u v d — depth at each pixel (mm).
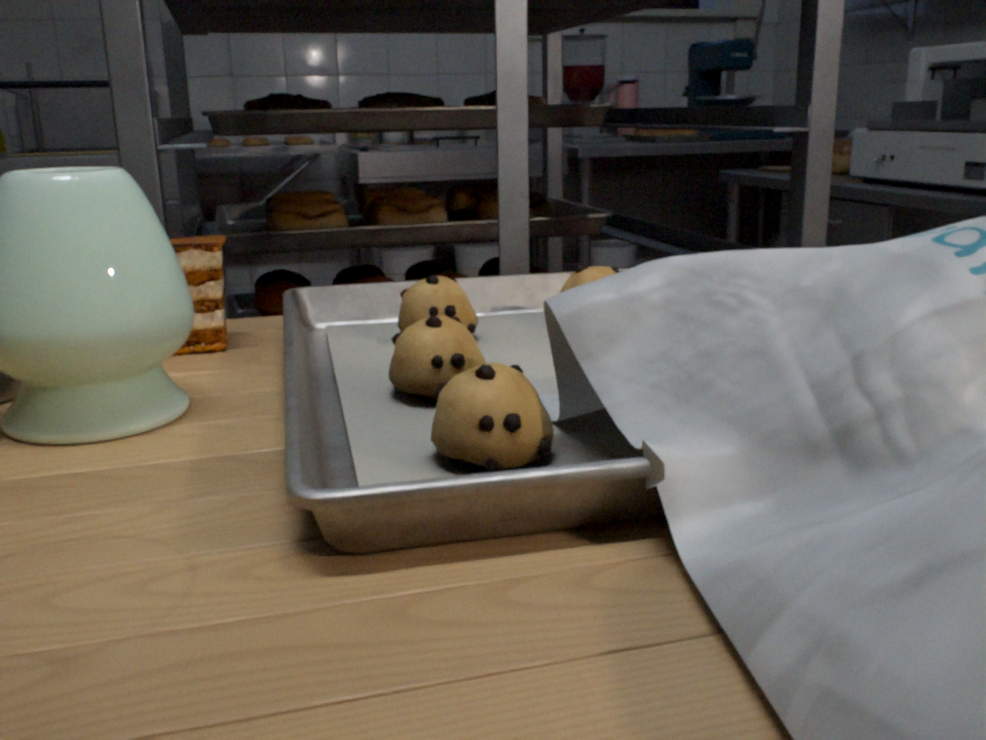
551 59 1336
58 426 376
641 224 1068
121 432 381
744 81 4126
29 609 251
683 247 971
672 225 4209
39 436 375
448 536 279
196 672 221
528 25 1185
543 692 211
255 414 410
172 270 392
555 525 286
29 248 355
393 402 410
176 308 389
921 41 3264
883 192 2524
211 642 233
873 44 3505
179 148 623
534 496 278
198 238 526
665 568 266
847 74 3667
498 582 260
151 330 376
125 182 381
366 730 199
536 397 330
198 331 512
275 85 3602
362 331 541
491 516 278
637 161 4085
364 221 1248
